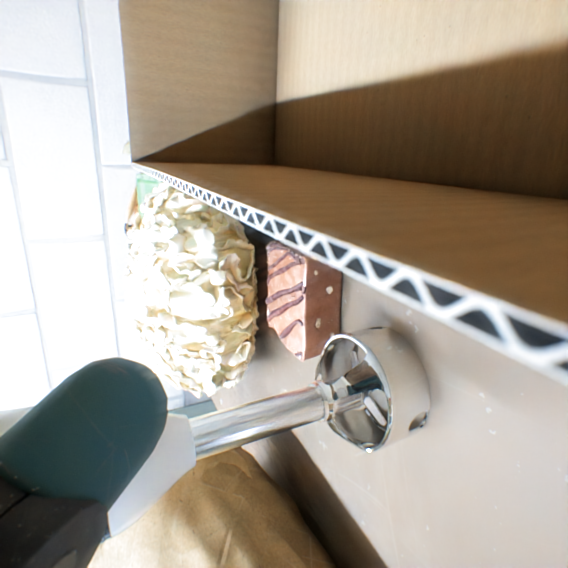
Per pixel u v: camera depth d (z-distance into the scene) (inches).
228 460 12.48
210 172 6.03
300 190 3.89
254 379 15.07
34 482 2.97
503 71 4.85
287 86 9.89
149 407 3.76
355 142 7.66
